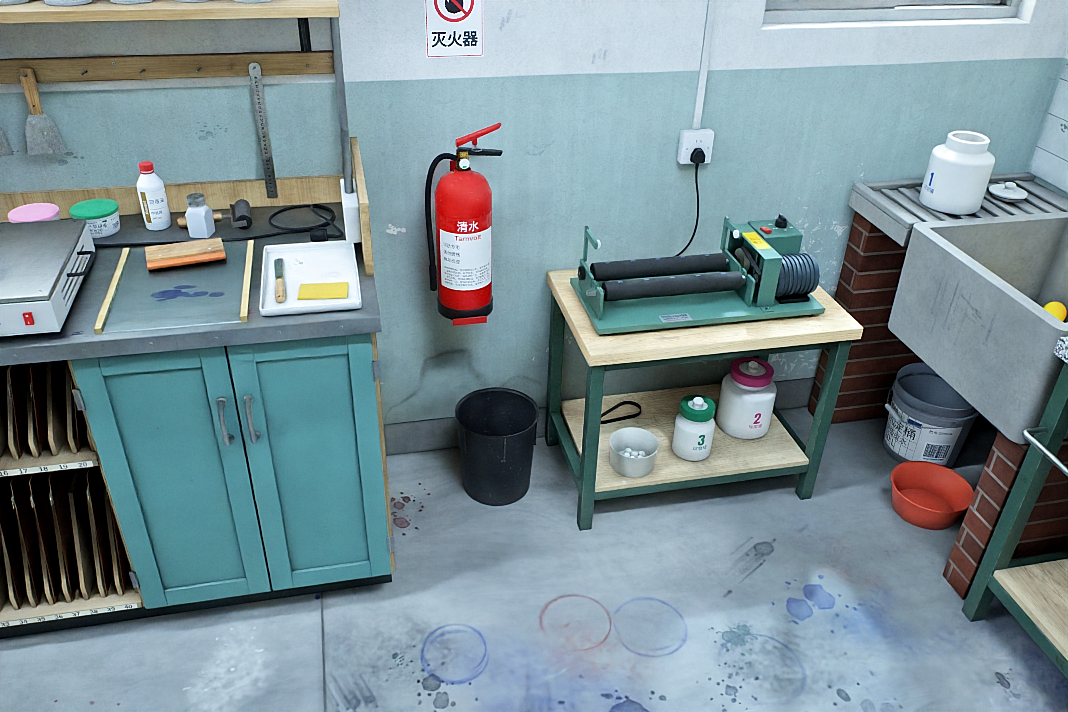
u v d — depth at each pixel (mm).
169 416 1834
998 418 2080
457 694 2032
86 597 2091
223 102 2090
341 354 1845
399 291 2460
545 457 2765
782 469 2544
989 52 2468
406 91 2171
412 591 2289
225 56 2017
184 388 1807
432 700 2016
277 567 2109
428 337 2560
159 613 2194
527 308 2581
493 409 2636
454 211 2193
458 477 2673
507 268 2496
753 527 2525
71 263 1790
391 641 2153
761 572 2378
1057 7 2440
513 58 2185
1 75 1937
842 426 2945
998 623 2252
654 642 2172
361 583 2291
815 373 2968
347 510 2073
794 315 2316
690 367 2835
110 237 2056
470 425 2621
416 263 2425
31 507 2031
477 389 2697
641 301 2328
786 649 2165
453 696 2027
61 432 1905
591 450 2340
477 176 2209
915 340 2357
